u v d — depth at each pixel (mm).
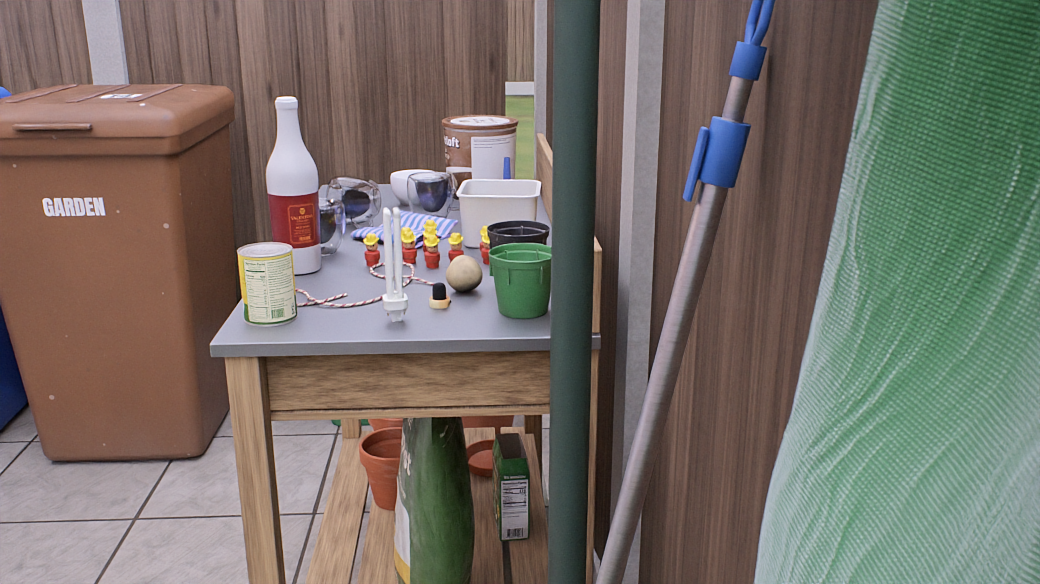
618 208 1663
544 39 3053
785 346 775
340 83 3093
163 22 3003
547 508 2481
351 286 1487
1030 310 223
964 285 240
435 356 1338
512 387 1360
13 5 2963
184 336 2550
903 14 237
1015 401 216
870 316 263
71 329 2519
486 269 1577
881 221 256
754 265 851
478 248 1701
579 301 1040
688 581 1157
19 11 2972
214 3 2991
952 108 236
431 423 1448
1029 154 226
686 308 848
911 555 223
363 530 2381
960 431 230
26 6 2959
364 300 1422
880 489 245
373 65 3084
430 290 1469
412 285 1493
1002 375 226
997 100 229
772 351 826
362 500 2100
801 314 744
